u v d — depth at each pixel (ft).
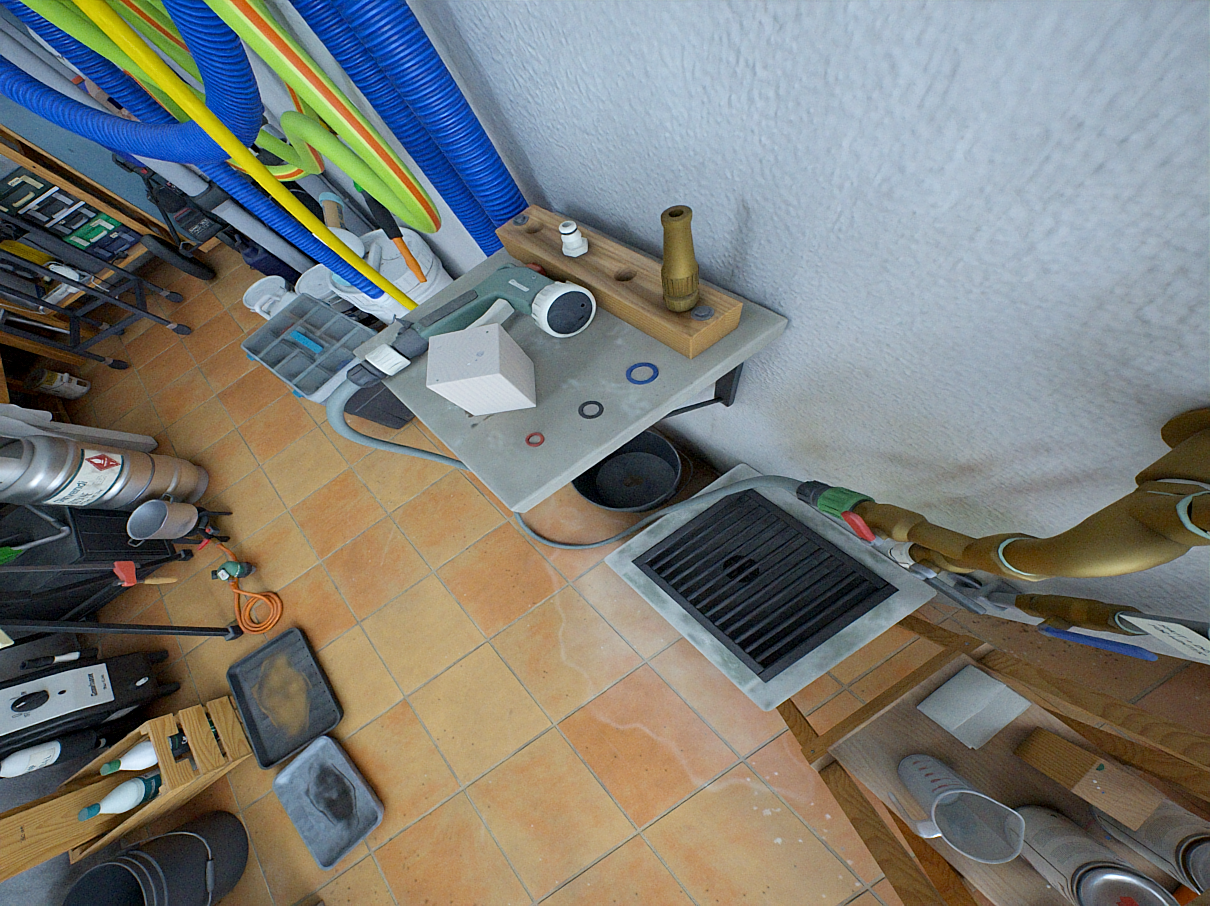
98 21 1.037
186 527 4.721
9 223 6.172
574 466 1.151
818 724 2.958
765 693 2.315
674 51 0.748
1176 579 0.997
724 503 2.718
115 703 3.870
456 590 4.025
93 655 4.127
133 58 1.111
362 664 3.988
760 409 1.889
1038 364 0.776
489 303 1.361
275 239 4.820
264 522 4.962
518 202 1.482
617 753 3.197
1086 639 1.129
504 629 3.774
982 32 0.478
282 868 3.496
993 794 1.947
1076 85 0.462
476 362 1.046
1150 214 0.511
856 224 0.783
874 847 1.679
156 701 4.418
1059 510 1.071
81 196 6.125
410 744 3.606
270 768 3.740
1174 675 2.607
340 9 0.974
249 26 0.867
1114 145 0.480
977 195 0.611
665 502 3.718
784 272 1.029
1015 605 1.449
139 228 6.752
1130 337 0.634
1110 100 0.454
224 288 7.151
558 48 0.928
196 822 3.621
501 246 2.269
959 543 0.868
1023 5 0.443
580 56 0.903
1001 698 2.042
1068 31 0.436
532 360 1.325
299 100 1.870
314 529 4.735
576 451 1.164
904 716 2.129
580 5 0.803
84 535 4.543
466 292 1.380
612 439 1.151
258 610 4.518
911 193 0.671
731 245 1.076
